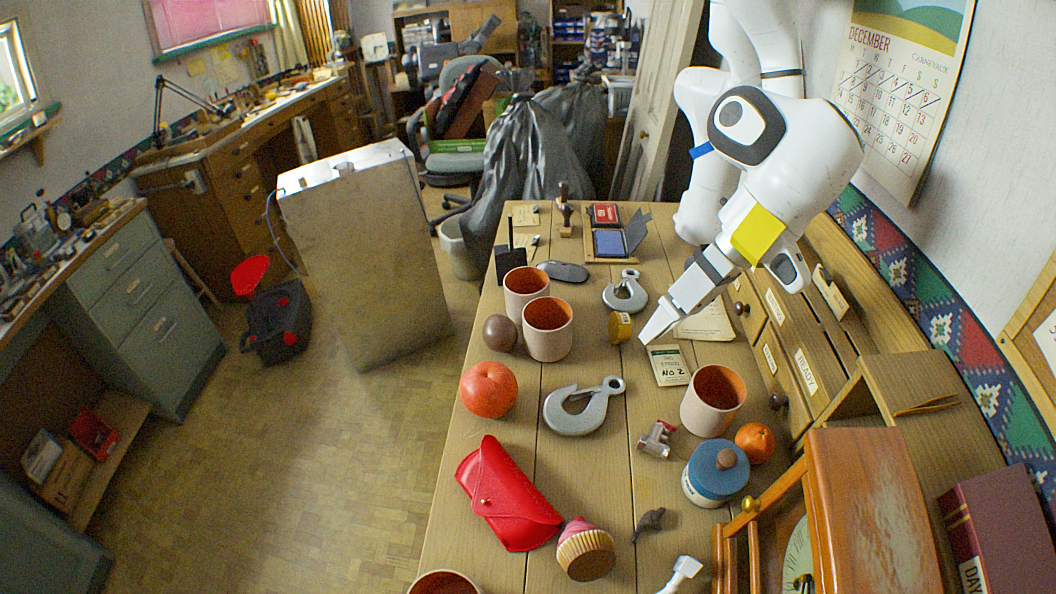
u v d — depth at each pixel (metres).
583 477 0.485
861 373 0.338
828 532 0.183
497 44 2.964
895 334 0.406
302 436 1.323
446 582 0.376
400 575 0.952
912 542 0.155
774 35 0.404
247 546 0.964
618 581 0.375
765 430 0.456
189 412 1.371
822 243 0.596
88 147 1.125
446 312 1.634
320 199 1.112
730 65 0.620
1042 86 0.146
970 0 0.200
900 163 0.393
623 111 1.778
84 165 1.120
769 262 0.367
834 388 0.404
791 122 0.332
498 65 2.066
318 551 0.988
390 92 2.970
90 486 0.867
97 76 1.076
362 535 1.045
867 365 0.327
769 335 0.557
